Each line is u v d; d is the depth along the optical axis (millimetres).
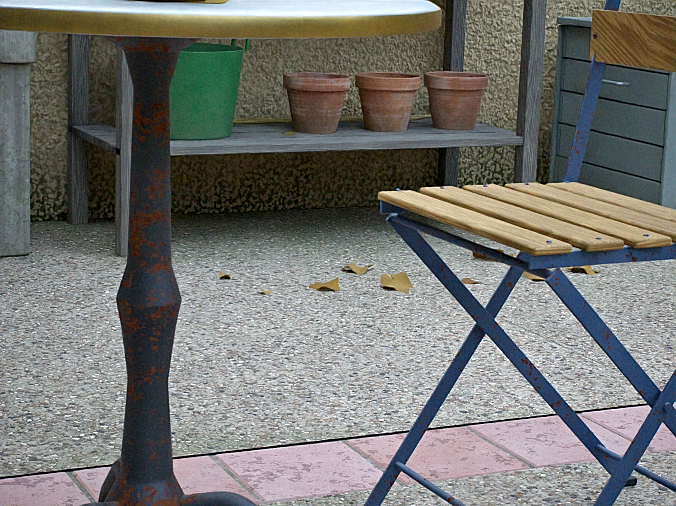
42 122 4141
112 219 4251
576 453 2473
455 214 1908
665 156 4180
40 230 4067
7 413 2567
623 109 4357
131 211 1687
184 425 2539
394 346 3065
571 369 2949
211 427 2534
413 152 4626
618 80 4371
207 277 3600
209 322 3197
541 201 2011
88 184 4225
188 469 2336
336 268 3745
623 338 3191
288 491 2263
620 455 2473
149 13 1363
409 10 1522
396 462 2162
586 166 4535
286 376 2835
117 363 2878
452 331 3196
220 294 3440
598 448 2290
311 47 4421
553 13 4735
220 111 3929
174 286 1706
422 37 4569
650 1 4872
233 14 1380
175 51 1649
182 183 4337
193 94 3872
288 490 2267
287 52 4393
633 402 2755
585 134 2195
